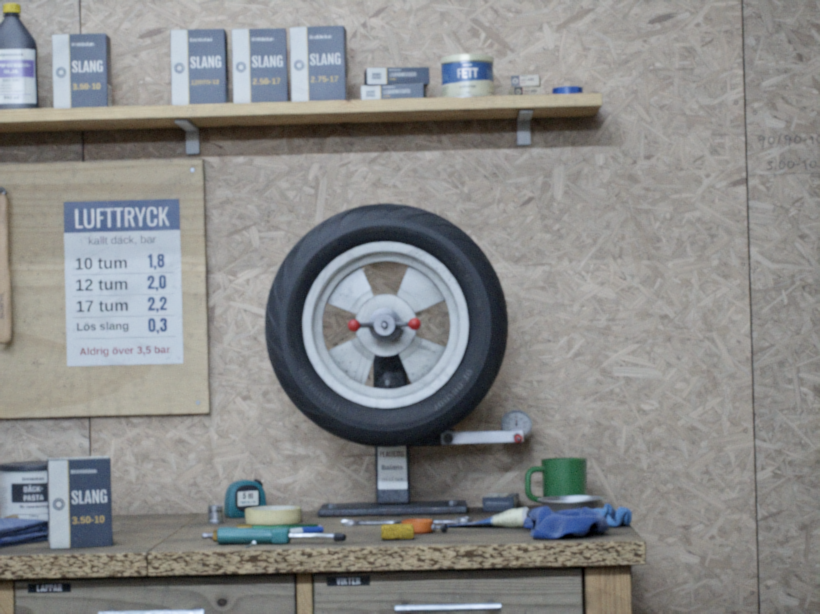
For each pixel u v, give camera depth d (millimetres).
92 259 3567
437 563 2922
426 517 3370
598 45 3569
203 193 3565
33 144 3589
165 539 3127
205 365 3560
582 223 3565
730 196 3560
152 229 3565
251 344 3575
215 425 3574
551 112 3481
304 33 3445
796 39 3561
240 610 2960
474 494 3562
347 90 3481
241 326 3576
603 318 3561
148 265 3564
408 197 3572
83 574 2934
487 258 3333
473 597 2952
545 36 3571
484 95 3436
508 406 3563
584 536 2994
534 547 2920
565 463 3389
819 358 3552
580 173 3566
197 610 2922
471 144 3571
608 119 3567
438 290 3352
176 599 2962
